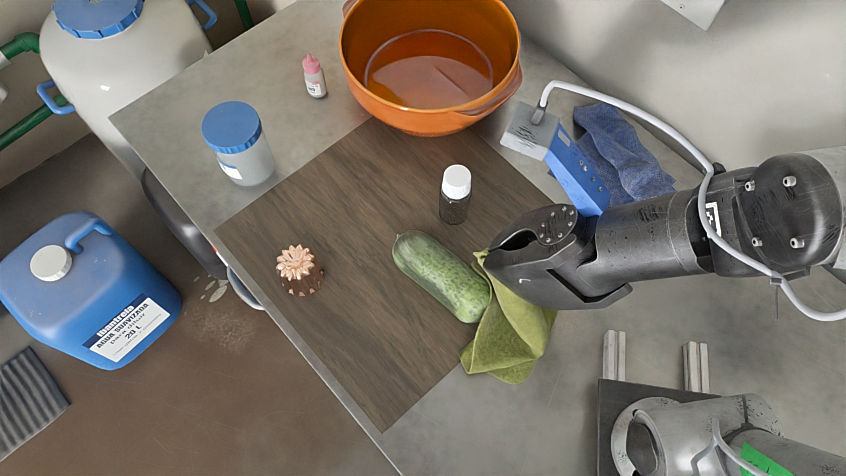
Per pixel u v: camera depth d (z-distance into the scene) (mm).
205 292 1653
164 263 1690
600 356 685
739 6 624
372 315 705
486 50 862
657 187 754
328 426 1500
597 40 813
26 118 1593
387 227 755
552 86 414
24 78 1605
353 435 1490
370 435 649
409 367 679
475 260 735
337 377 675
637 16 735
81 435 1492
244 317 1622
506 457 639
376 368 679
